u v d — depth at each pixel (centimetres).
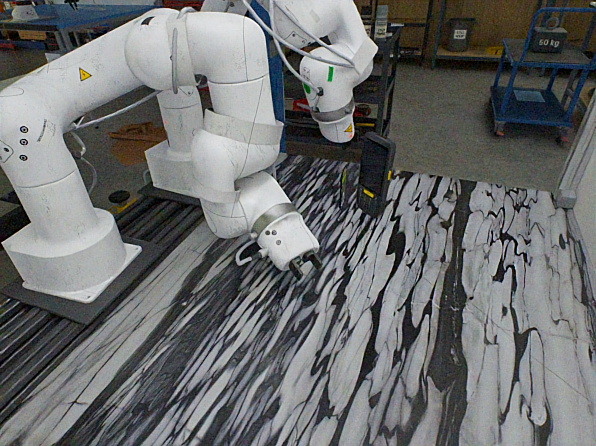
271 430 43.4
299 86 259.3
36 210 50.7
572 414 43.9
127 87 56.9
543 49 301.7
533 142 306.7
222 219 53.2
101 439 43.1
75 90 54.5
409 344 52.3
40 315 54.5
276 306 58.6
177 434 43.3
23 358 48.7
